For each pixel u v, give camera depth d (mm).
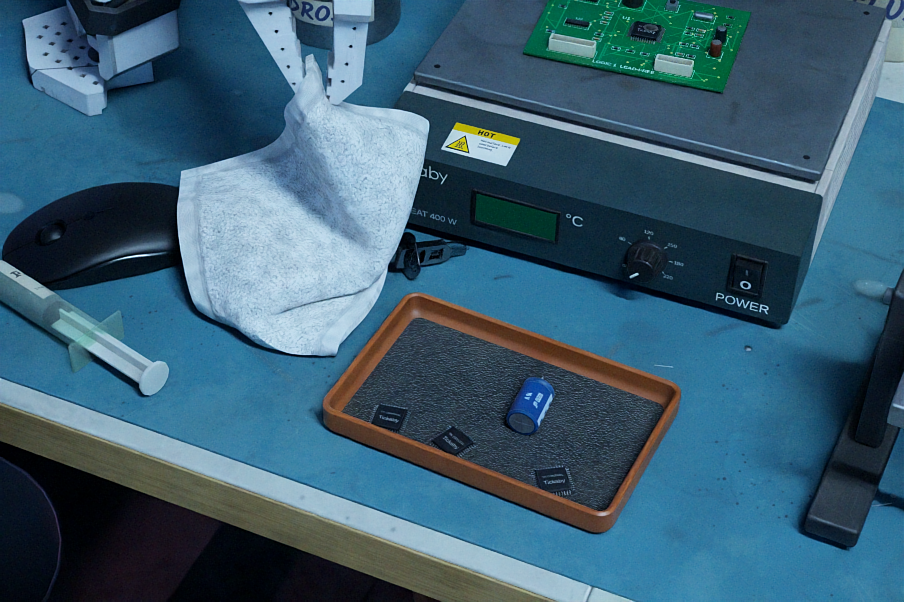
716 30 969
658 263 894
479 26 985
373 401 860
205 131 1022
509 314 914
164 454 841
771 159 902
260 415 858
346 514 816
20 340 893
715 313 917
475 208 927
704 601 781
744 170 911
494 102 950
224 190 929
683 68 946
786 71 959
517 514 815
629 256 905
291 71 855
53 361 882
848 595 785
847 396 875
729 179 906
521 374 876
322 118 862
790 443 851
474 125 936
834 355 896
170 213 934
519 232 926
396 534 808
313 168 920
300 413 859
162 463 840
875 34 987
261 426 853
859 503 803
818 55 971
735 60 966
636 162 915
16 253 929
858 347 901
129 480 860
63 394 866
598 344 899
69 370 878
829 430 858
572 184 905
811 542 806
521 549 800
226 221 903
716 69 954
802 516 818
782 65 963
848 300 926
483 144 926
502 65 958
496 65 958
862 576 793
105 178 989
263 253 890
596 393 867
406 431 846
